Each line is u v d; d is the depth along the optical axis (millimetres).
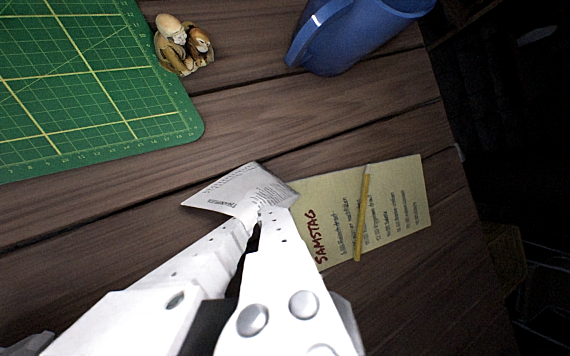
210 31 164
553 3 1831
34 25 125
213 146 171
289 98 193
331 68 183
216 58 167
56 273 140
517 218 1888
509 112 1688
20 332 136
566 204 873
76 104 135
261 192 127
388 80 237
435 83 267
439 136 279
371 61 226
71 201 140
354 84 220
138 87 147
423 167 272
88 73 136
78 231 143
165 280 57
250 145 183
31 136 128
